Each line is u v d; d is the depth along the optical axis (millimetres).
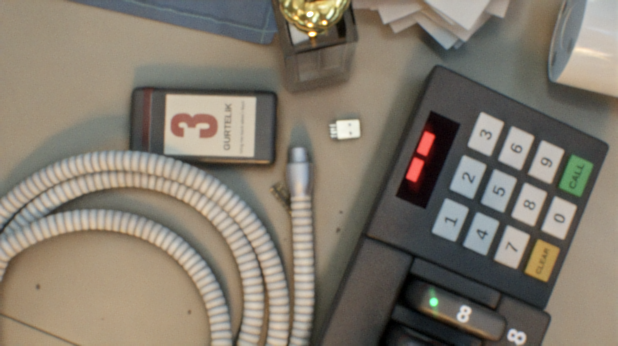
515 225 581
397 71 622
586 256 613
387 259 563
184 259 599
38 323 609
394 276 562
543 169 580
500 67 622
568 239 587
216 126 603
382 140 619
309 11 464
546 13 625
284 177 617
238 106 604
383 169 617
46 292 611
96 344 608
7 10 625
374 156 618
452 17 576
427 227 571
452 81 574
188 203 615
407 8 591
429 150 571
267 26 621
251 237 599
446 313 497
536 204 579
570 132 587
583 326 609
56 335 609
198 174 593
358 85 621
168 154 602
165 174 591
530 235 582
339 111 620
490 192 574
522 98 621
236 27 623
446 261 573
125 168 592
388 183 567
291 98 621
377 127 619
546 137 584
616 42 550
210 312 593
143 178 603
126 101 621
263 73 622
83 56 623
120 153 591
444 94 573
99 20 625
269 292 600
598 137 619
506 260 575
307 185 599
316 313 610
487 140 573
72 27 624
